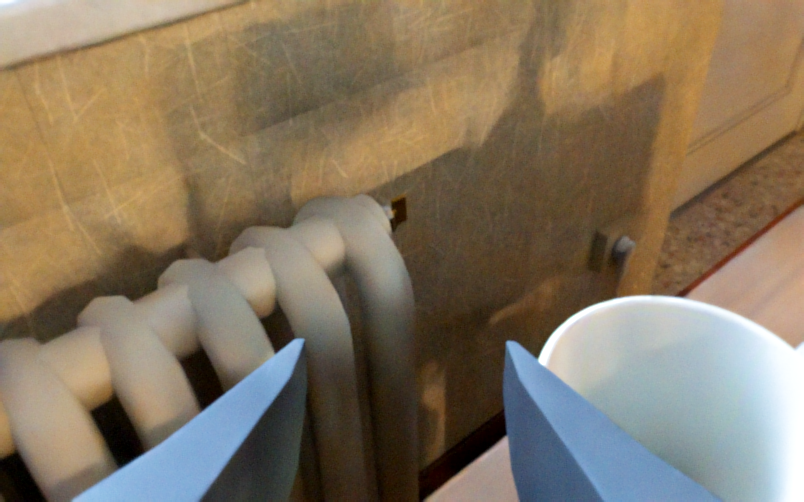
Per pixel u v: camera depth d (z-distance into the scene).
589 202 1.020
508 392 0.121
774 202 1.696
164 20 0.391
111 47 0.477
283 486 0.110
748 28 1.493
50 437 0.402
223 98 0.551
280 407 0.105
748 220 1.644
